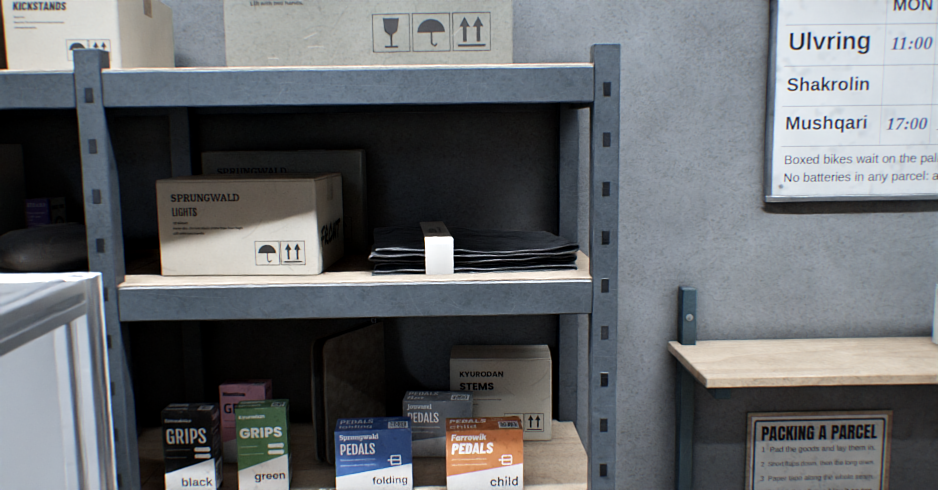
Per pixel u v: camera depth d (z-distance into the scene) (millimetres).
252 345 1773
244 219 1346
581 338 1787
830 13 1691
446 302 1301
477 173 1733
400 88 1255
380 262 1383
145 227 1733
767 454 1828
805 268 1777
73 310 905
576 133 1677
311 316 1299
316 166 1572
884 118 1723
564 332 1733
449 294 1300
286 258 1351
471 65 1258
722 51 1710
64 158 1710
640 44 1705
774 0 1681
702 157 1739
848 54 1703
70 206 1724
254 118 1708
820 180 1737
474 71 1254
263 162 1566
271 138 1714
